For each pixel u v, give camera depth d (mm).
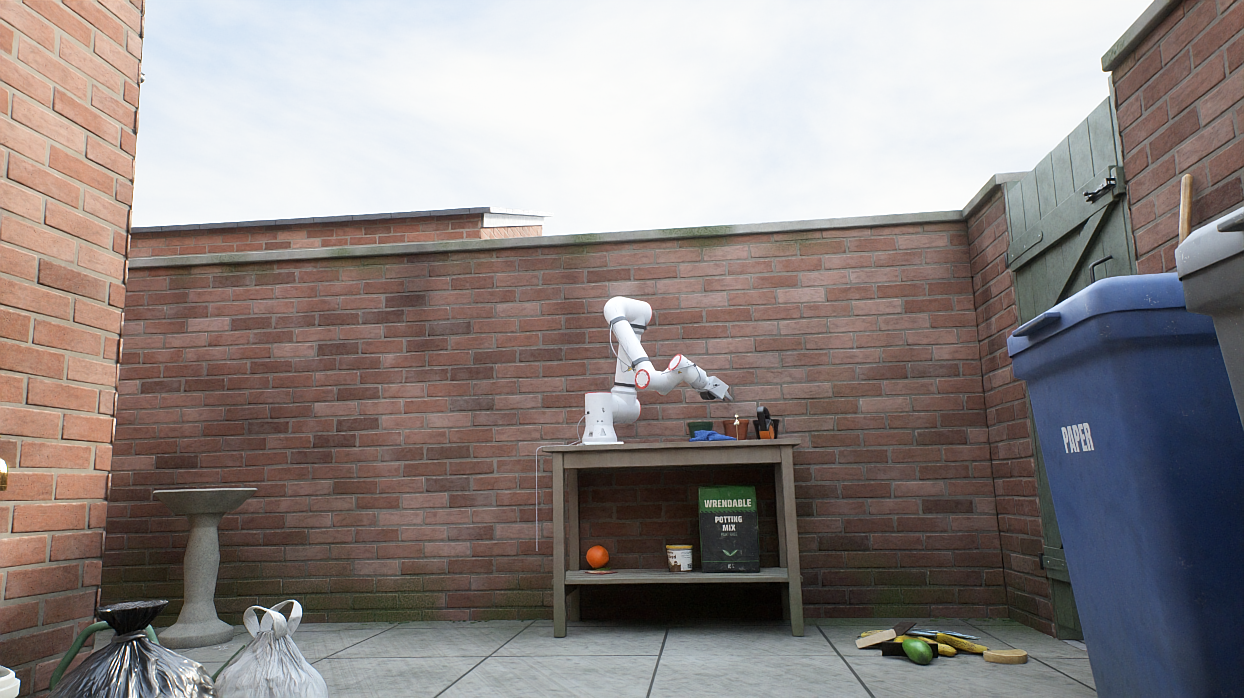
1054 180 2799
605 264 3860
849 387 3634
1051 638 2958
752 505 3336
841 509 3552
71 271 2103
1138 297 1244
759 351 3709
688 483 3645
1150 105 2211
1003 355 3320
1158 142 2179
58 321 2059
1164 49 2139
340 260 4018
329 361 3936
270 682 1732
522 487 3727
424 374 3870
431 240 6023
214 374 3991
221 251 6200
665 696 2222
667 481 3657
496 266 3921
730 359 3719
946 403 3576
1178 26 2083
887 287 3690
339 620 3722
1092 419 1375
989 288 3446
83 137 2171
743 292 3761
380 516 3782
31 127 2008
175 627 3264
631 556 3621
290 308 4006
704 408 3693
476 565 3691
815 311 3708
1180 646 1208
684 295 3792
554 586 3193
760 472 3618
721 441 3195
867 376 3633
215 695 1551
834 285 3721
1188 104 2044
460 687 2398
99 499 2167
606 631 3274
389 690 2385
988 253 3437
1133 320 1244
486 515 3724
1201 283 1022
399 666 2720
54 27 2101
